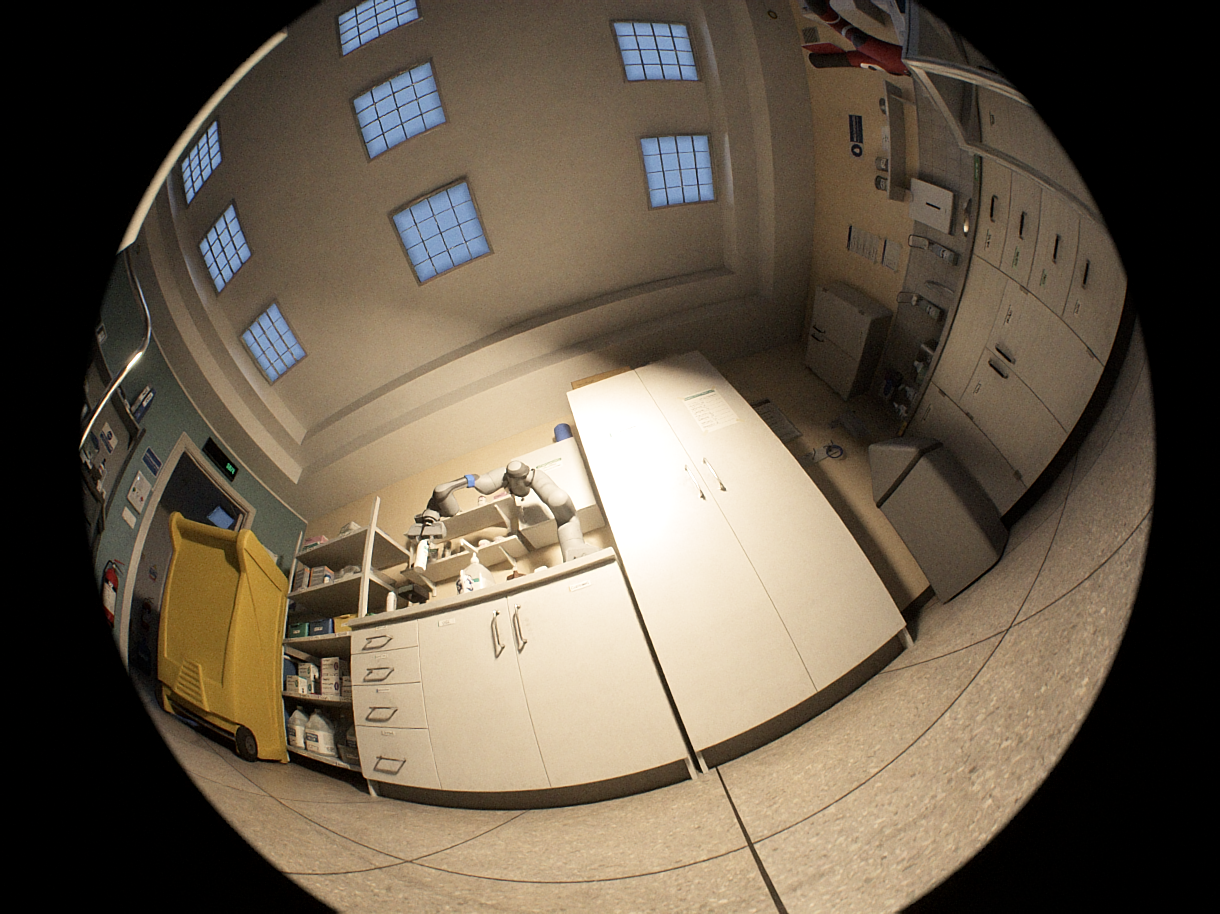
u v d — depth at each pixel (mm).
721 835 275
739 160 1705
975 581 729
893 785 168
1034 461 594
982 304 695
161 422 687
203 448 1197
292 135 633
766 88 1128
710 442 1548
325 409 2227
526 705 885
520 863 256
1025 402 606
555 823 498
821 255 2115
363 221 1428
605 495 1461
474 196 1623
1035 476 593
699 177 1922
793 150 1513
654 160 1770
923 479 1009
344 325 1863
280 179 828
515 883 176
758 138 1536
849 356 2004
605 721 826
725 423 1608
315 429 2219
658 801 556
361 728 780
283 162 747
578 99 1321
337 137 880
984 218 469
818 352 2337
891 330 1755
